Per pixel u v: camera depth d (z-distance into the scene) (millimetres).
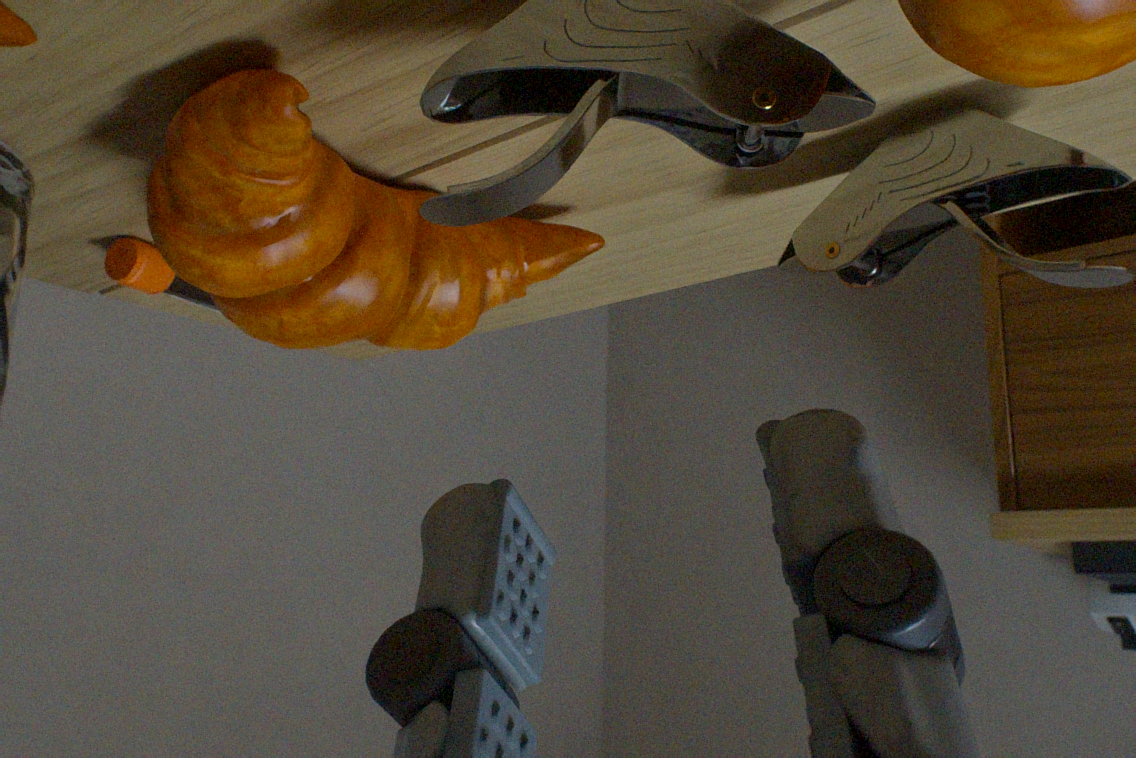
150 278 375
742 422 2166
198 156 255
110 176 327
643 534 2274
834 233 287
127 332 1566
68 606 1449
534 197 220
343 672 1767
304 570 1737
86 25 246
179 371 1619
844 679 103
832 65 209
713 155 225
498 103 229
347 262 291
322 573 1762
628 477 2333
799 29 238
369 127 289
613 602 2290
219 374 1670
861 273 299
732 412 2187
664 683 2163
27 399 1447
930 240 287
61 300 1500
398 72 260
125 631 1502
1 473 1409
